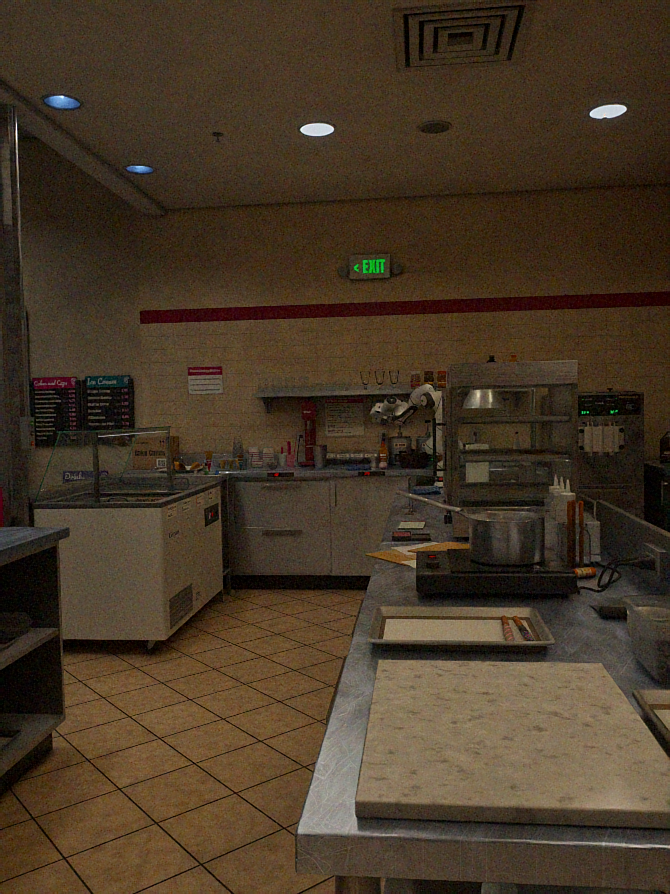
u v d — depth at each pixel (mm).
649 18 3387
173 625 4293
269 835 2406
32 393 6538
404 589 1838
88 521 4188
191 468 5861
